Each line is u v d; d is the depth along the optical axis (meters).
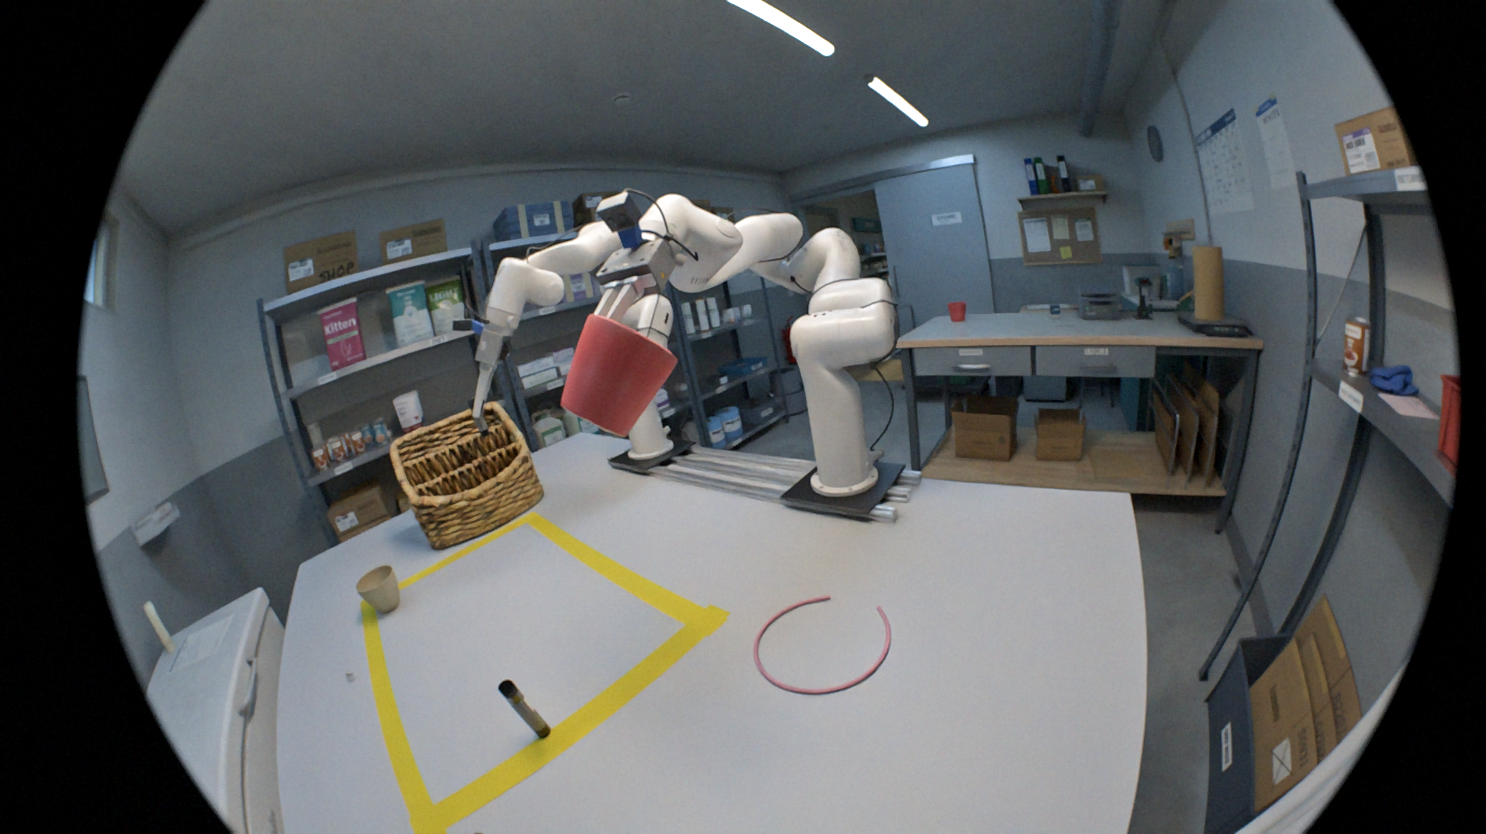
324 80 0.623
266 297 1.056
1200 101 0.884
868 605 0.500
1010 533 0.562
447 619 0.533
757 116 2.651
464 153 1.860
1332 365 0.313
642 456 1.087
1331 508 0.377
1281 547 0.616
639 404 0.409
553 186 2.451
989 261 3.500
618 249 0.978
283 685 0.266
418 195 1.729
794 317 4.719
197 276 0.628
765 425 3.610
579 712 0.374
